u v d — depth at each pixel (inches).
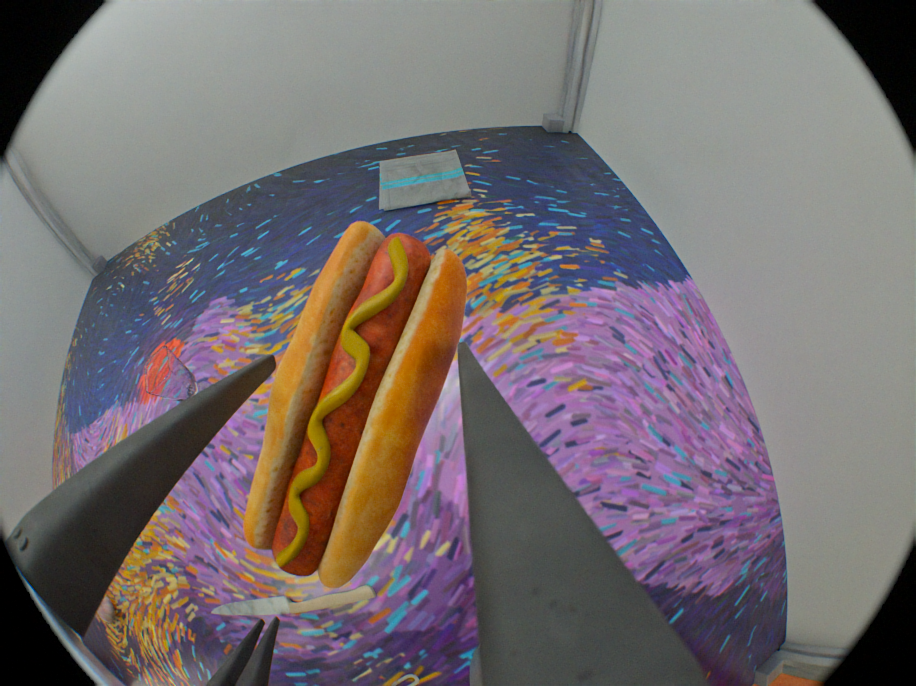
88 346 16.21
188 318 16.77
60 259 14.29
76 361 15.53
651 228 19.23
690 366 14.72
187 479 12.30
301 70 16.09
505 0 13.94
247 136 19.24
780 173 8.23
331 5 12.00
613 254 18.03
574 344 15.42
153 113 12.58
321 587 10.57
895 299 3.45
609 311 16.23
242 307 16.90
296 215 20.28
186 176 19.48
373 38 15.50
